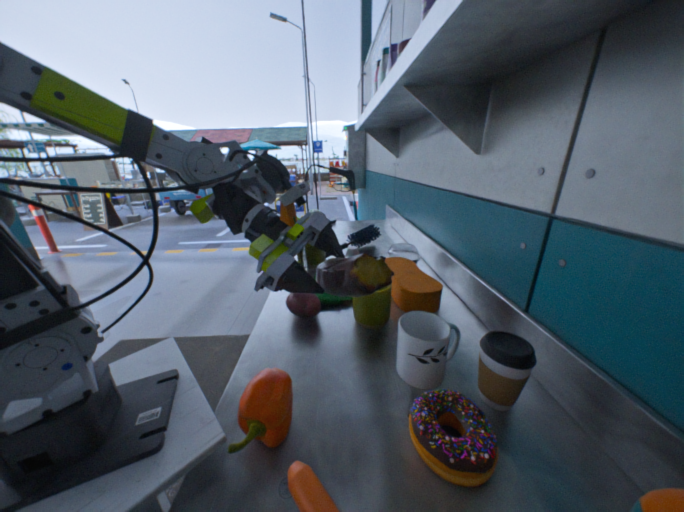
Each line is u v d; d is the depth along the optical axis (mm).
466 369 436
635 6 264
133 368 418
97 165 9263
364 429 344
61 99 226
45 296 242
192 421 328
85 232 4951
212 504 275
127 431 309
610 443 304
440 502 270
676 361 255
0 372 232
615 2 255
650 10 266
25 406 263
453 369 437
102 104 246
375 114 824
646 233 274
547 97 391
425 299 575
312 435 339
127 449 290
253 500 277
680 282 249
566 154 363
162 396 354
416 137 982
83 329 273
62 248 4000
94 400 292
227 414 371
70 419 266
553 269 390
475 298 580
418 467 301
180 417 334
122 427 314
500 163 502
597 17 282
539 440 326
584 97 338
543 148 400
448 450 278
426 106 526
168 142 295
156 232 248
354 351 484
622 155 294
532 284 434
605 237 315
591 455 309
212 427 320
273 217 383
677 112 248
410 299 580
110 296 2464
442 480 288
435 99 522
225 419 364
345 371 439
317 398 391
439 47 340
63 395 267
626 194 291
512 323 462
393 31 1270
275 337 530
